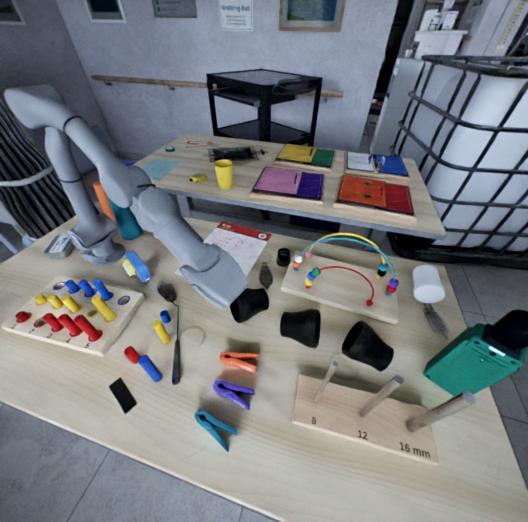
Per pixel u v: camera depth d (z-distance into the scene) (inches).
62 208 61.28
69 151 21.10
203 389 19.89
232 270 18.39
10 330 22.73
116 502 35.07
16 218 58.56
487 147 50.00
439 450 17.22
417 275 27.12
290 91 60.82
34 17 84.59
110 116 114.65
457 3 220.03
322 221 56.95
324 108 88.09
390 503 15.24
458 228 64.76
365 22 70.88
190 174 43.98
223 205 94.84
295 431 17.90
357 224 34.53
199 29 83.00
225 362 21.03
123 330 23.65
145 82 96.61
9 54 80.31
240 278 18.47
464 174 55.13
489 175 54.57
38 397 19.27
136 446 17.11
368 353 19.78
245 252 32.22
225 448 16.44
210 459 16.66
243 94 66.94
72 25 93.28
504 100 45.65
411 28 240.90
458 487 15.83
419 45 137.29
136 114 110.27
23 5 81.24
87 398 19.28
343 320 24.87
